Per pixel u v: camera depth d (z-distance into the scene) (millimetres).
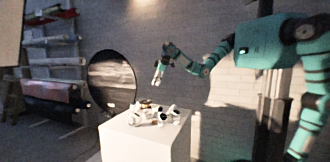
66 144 1812
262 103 875
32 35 2561
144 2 1459
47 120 2472
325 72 527
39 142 1868
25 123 2442
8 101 2532
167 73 1488
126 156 649
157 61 740
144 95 1676
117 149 669
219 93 1288
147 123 722
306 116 591
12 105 2646
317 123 564
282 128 806
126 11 1577
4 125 2382
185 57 751
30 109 2205
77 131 2106
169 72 1475
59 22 2152
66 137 1957
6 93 2514
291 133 1100
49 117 2003
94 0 1758
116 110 1116
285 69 754
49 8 1614
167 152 539
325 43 489
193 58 1336
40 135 2042
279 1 993
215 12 1184
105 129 682
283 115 789
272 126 826
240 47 794
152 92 1617
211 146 1415
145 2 1454
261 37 667
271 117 828
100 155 1590
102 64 1094
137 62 1635
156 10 1416
